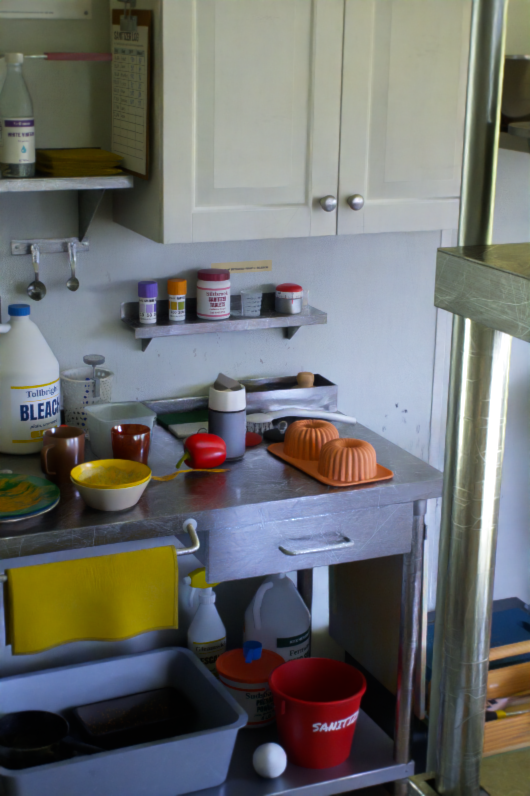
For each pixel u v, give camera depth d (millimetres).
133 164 2715
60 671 2959
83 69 2830
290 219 2756
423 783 758
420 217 2876
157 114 2614
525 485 3588
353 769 2876
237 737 2993
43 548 2400
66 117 2842
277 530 2592
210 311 2996
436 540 3518
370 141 2791
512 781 762
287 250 3128
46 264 2907
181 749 2719
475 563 704
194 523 2505
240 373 3162
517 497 3588
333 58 2701
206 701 2933
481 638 717
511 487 3571
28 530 2400
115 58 2770
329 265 3182
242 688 2996
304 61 2685
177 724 2941
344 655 3496
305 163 2745
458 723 730
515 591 3669
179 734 2955
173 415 3058
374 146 2796
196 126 2632
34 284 2887
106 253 2955
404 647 2829
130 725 3020
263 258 3109
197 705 2975
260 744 2966
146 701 3032
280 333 3177
